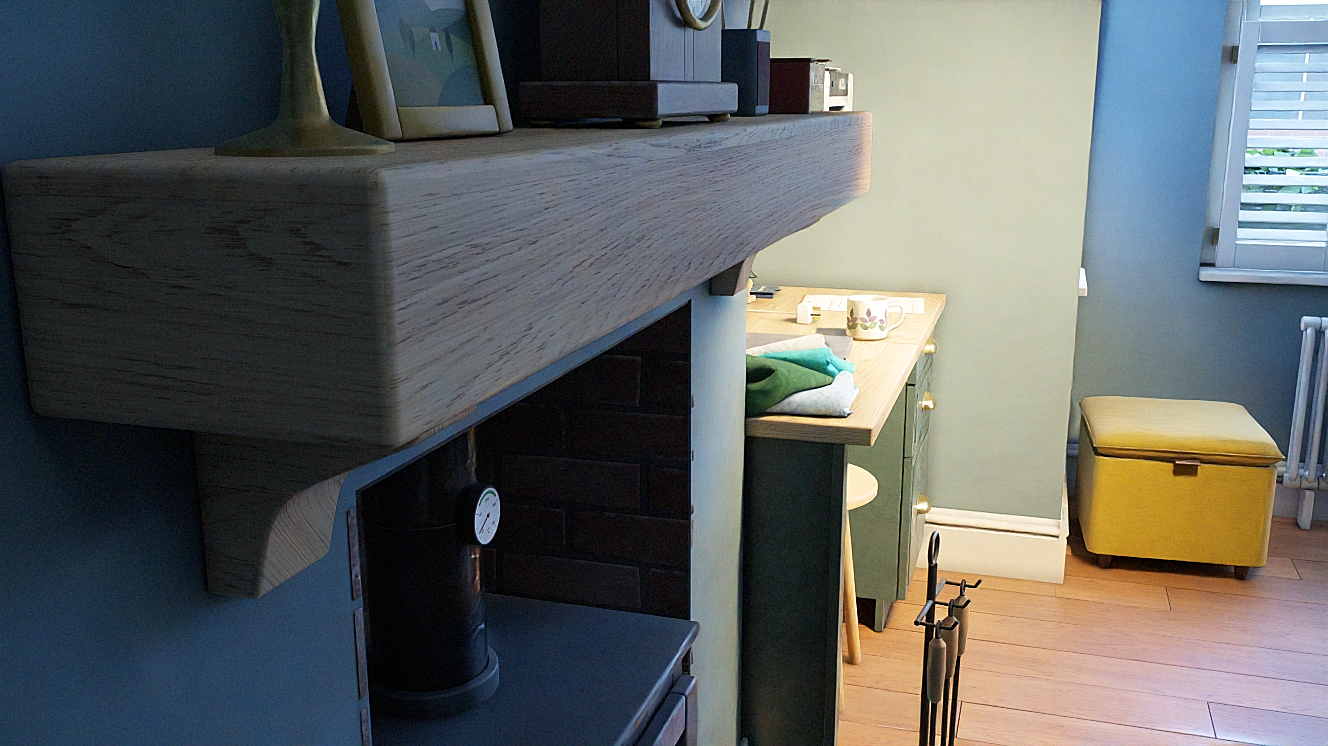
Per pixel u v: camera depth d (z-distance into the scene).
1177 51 3.382
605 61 0.929
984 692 2.522
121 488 0.598
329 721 0.796
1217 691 2.526
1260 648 2.719
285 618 0.740
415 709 1.244
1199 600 2.976
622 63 0.925
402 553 1.216
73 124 0.553
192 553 0.653
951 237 2.983
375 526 1.223
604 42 0.926
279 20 0.556
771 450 1.908
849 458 2.733
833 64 2.976
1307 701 2.484
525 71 1.018
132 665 0.615
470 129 0.737
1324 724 2.395
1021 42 2.833
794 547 1.933
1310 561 3.222
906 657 2.680
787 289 3.088
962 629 1.812
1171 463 3.039
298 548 0.680
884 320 2.453
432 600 1.230
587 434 1.640
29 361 0.529
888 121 2.967
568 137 0.754
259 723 0.722
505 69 0.981
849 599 2.595
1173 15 3.364
